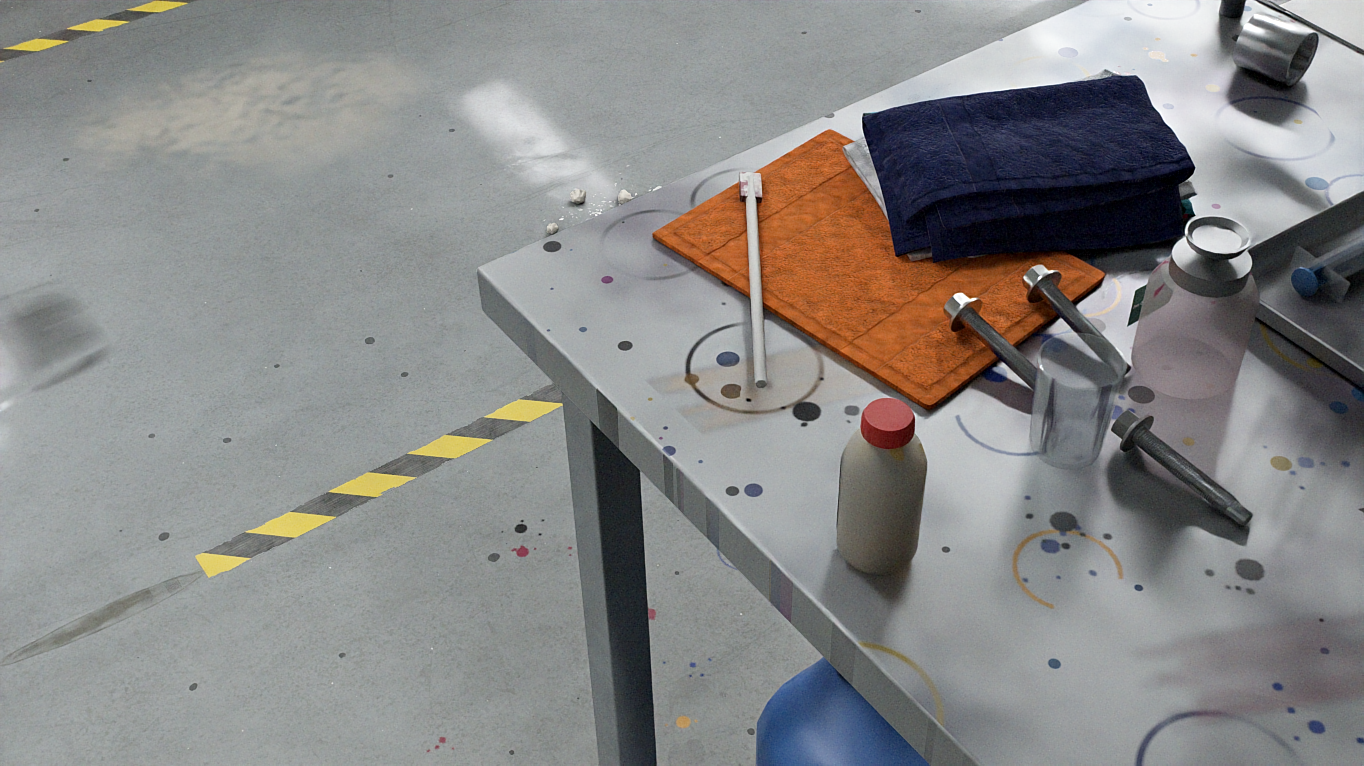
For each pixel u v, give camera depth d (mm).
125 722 1884
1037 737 800
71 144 2794
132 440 2238
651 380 1003
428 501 2138
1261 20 1225
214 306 2454
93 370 2350
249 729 1872
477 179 2689
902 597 868
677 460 950
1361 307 1035
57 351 2384
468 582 2031
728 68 2932
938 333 1023
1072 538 897
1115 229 1086
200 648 1963
